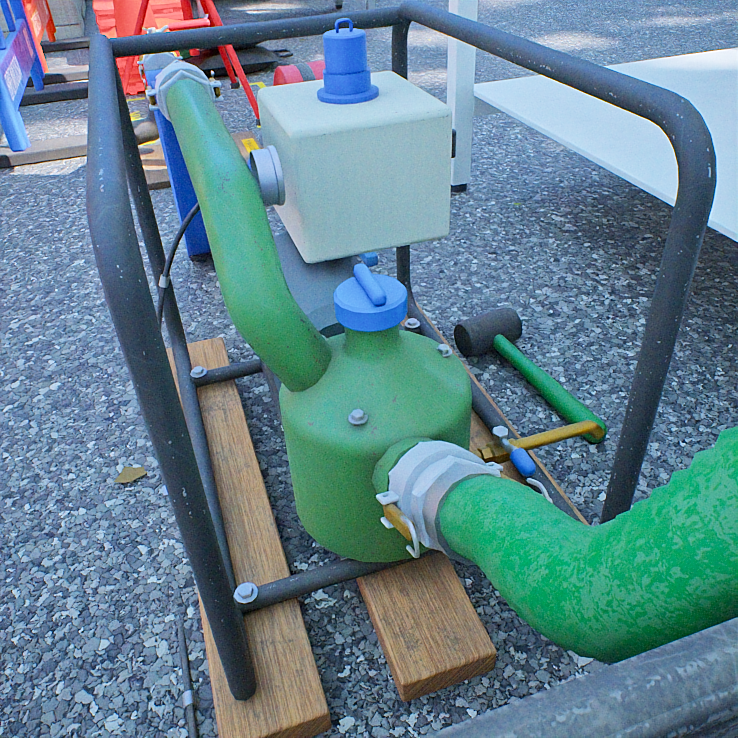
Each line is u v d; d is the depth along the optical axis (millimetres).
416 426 606
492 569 370
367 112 737
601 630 274
